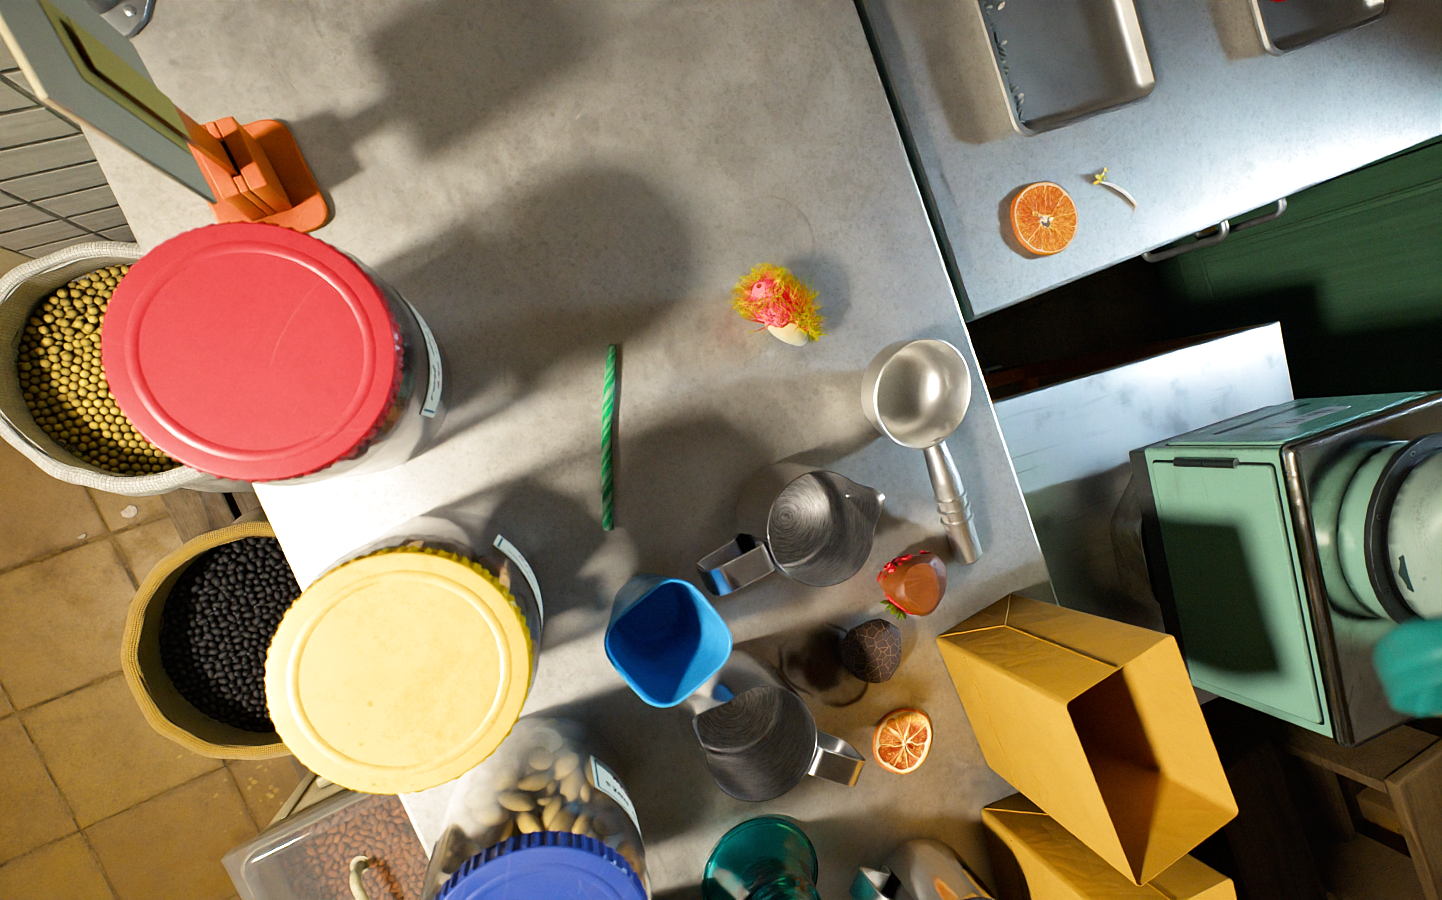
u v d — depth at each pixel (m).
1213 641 0.719
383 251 0.482
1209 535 0.690
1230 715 1.619
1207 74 0.709
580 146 0.514
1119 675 0.524
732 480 0.548
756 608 0.554
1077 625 0.514
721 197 0.542
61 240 0.794
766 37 0.549
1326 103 0.750
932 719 0.595
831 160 0.565
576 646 0.519
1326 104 0.750
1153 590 0.792
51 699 1.127
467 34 0.493
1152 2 0.691
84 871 1.142
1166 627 0.786
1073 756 0.453
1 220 0.719
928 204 0.637
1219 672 0.722
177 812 1.173
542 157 0.508
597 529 0.522
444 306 0.492
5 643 1.111
